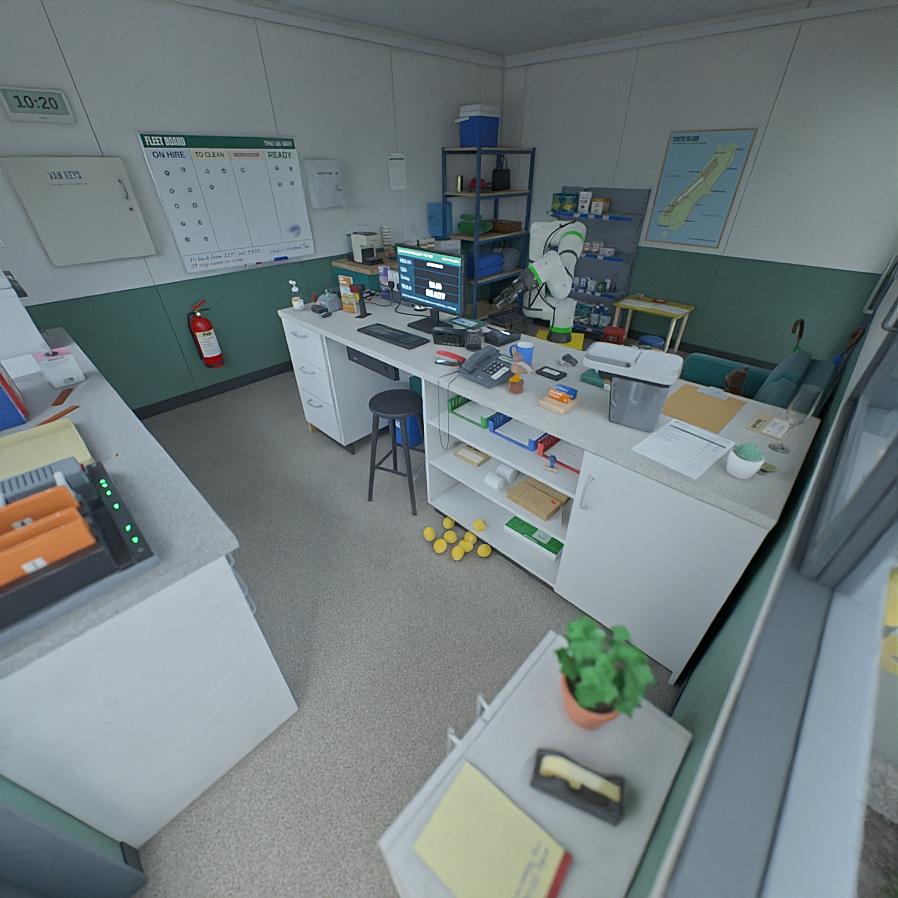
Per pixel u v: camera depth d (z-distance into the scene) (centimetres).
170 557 100.0
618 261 420.5
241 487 261.8
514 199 502.4
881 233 311.6
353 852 123.6
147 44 253.3
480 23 335.9
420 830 68.9
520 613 188.3
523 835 67.7
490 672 166.7
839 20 284.4
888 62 277.8
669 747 78.4
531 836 67.6
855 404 120.5
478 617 186.7
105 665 94.4
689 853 44.0
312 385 272.4
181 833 127.2
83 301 278.4
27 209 238.1
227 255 327.7
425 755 143.6
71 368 176.0
